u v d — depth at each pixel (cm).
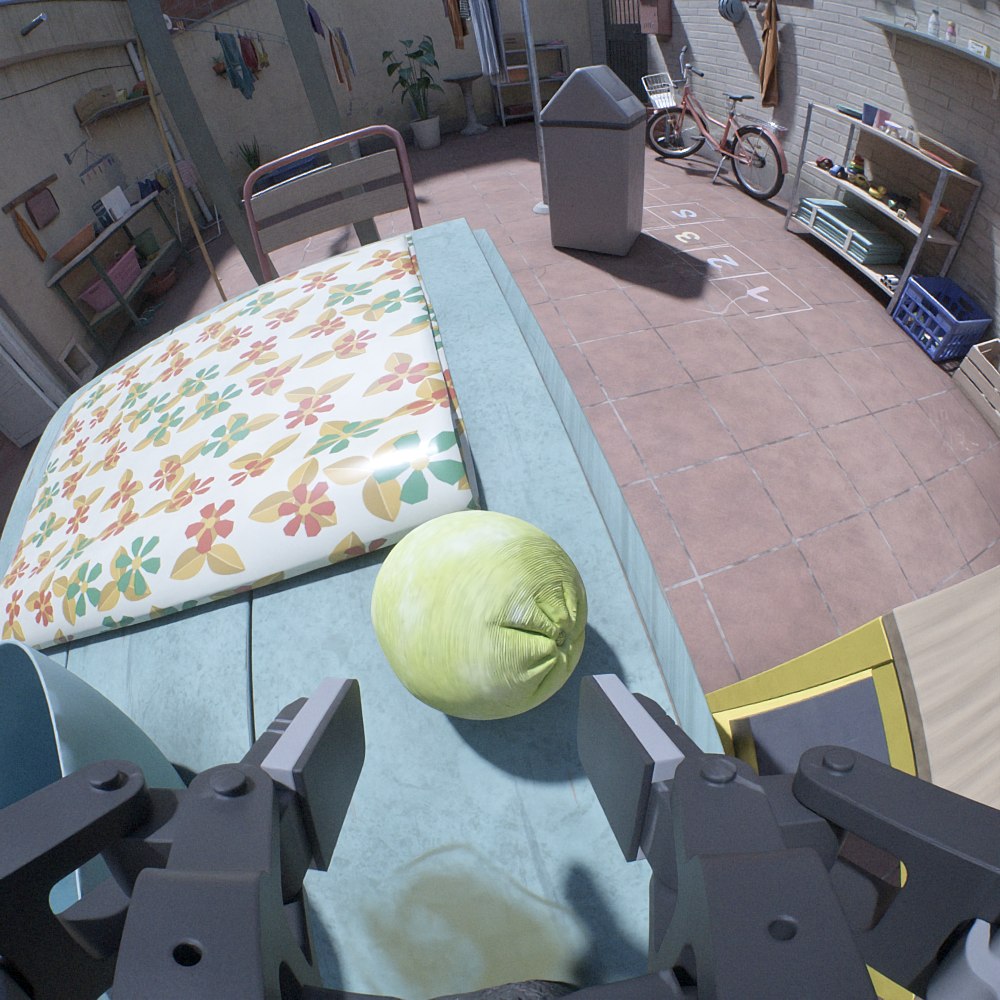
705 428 117.1
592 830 15.9
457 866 15.6
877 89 95.4
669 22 192.4
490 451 27.8
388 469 24.4
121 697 21.3
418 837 16.5
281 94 290.9
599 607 21.6
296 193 73.7
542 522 24.6
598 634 20.9
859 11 66.6
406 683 14.9
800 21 103.2
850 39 85.9
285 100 298.6
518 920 13.8
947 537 86.0
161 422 35.9
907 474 98.8
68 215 164.3
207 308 218.0
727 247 172.7
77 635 23.2
